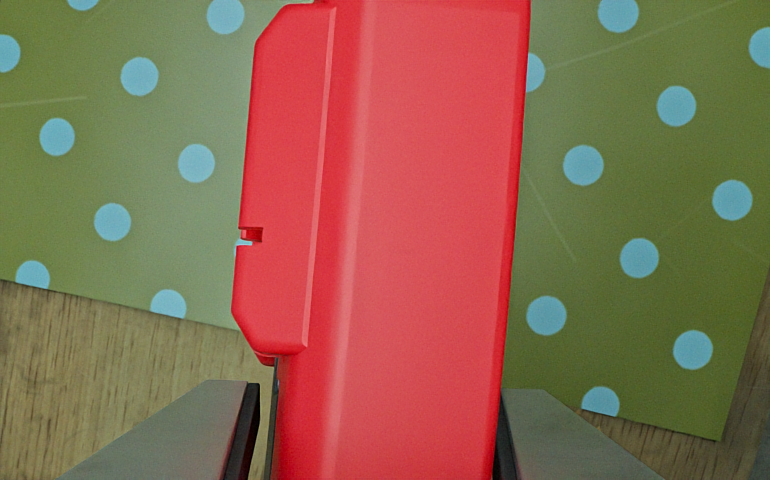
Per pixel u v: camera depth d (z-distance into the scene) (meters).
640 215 0.429
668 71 0.416
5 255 0.483
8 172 0.475
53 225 0.476
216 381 0.178
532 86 0.427
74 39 0.458
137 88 0.458
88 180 0.469
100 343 0.485
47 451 0.500
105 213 0.471
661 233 0.429
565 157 0.430
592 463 0.146
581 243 0.436
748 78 0.410
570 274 0.439
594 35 0.419
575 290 0.440
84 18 0.456
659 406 0.442
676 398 0.440
